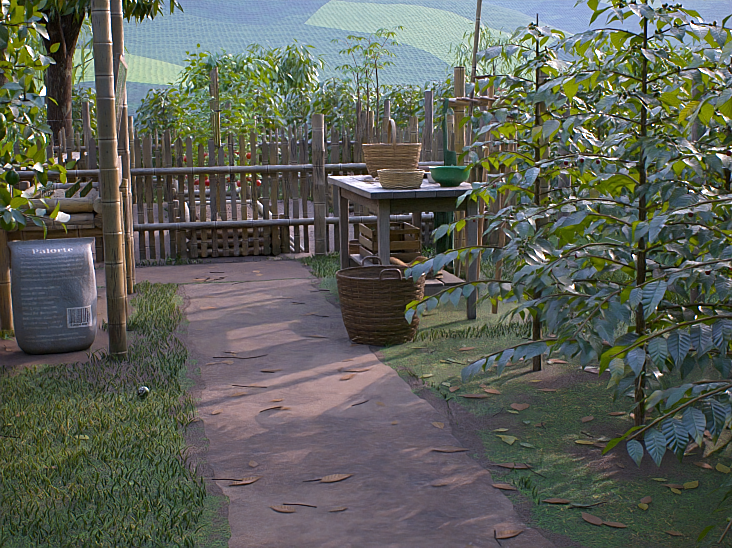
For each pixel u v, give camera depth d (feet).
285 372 16.714
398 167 23.547
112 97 17.132
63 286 18.077
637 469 12.004
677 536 10.125
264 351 18.200
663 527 10.346
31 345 18.099
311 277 26.189
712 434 8.604
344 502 11.139
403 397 15.149
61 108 52.130
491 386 15.679
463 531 10.323
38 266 17.918
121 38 24.220
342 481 11.770
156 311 21.829
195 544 10.134
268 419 14.184
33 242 18.172
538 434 13.347
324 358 17.611
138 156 28.707
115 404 14.714
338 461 12.441
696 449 12.662
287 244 29.780
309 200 48.588
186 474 12.097
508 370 16.613
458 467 12.162
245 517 10.775
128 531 10.477
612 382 11.552
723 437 13.099
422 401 14.936
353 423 13.937
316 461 12.455
